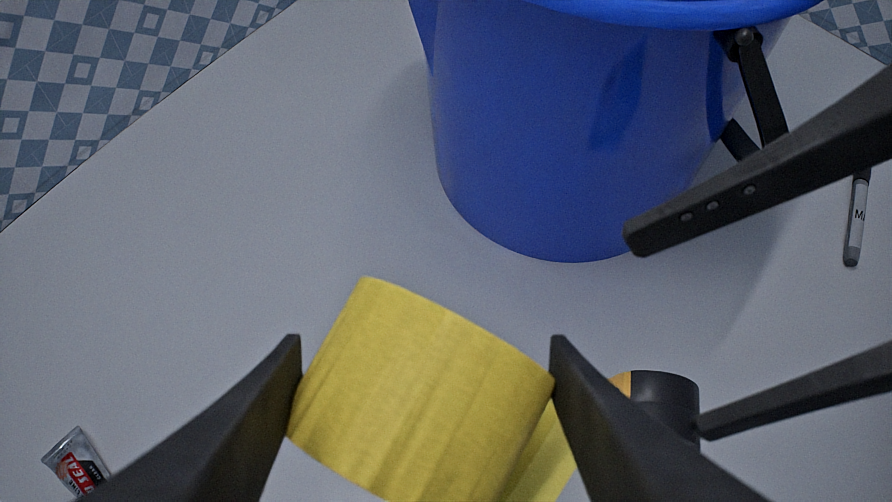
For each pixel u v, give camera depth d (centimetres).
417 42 64.3
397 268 52.0
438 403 14.2
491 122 40.6
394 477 13.8
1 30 43.6
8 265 51.6
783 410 12.9
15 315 49.4
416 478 13.9
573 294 51.1
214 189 55.5
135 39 54.1
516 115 38.6
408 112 59.8
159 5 54.1
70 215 54.1
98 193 55.2
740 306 50.8
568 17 30.7
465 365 14.4
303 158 57.2
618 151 39.2
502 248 53.0
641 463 9.8
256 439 12.1
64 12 47.1
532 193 44.8
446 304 50.6
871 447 45.1
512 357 14.8
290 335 16.5
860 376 12.0
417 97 60.8
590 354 48.7
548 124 38.0
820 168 14.7
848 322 50.1
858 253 51.8
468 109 41.4
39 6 45.1
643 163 40.6
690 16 28.0
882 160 15.0
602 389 12.9
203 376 47.4
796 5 29.0
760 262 52.7
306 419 14.7
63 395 46.3
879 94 13.5
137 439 44.9
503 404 14.7
